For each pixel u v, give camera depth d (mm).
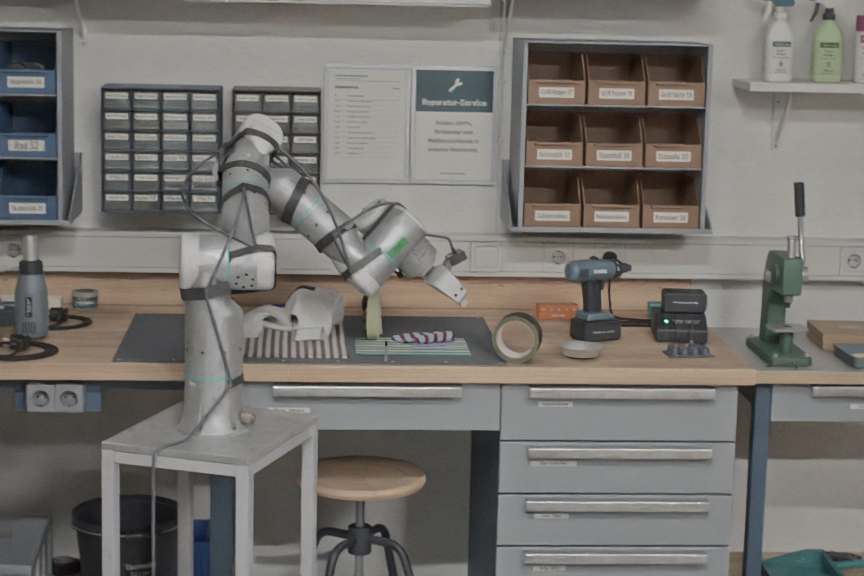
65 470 4859
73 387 4066
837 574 4731
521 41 4549
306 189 4074
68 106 4572
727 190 4857
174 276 4769
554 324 4643
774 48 4675
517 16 4740
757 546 4504
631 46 4758
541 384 4170
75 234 4684
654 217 4604
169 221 4766
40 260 4303
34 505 4869
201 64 4703
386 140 4766
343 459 4559
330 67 4719
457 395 4125
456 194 4807
